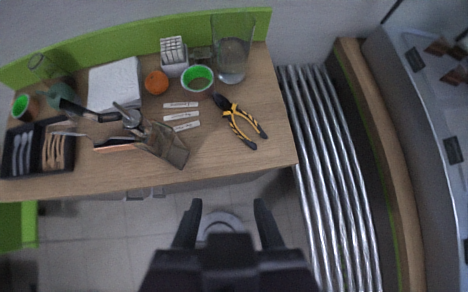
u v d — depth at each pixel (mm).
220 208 1309
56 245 1144
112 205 1269
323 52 726
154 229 1244
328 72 772
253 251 103
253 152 492
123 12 423
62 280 1071
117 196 858
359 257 522
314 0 480
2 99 546
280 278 105
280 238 158
